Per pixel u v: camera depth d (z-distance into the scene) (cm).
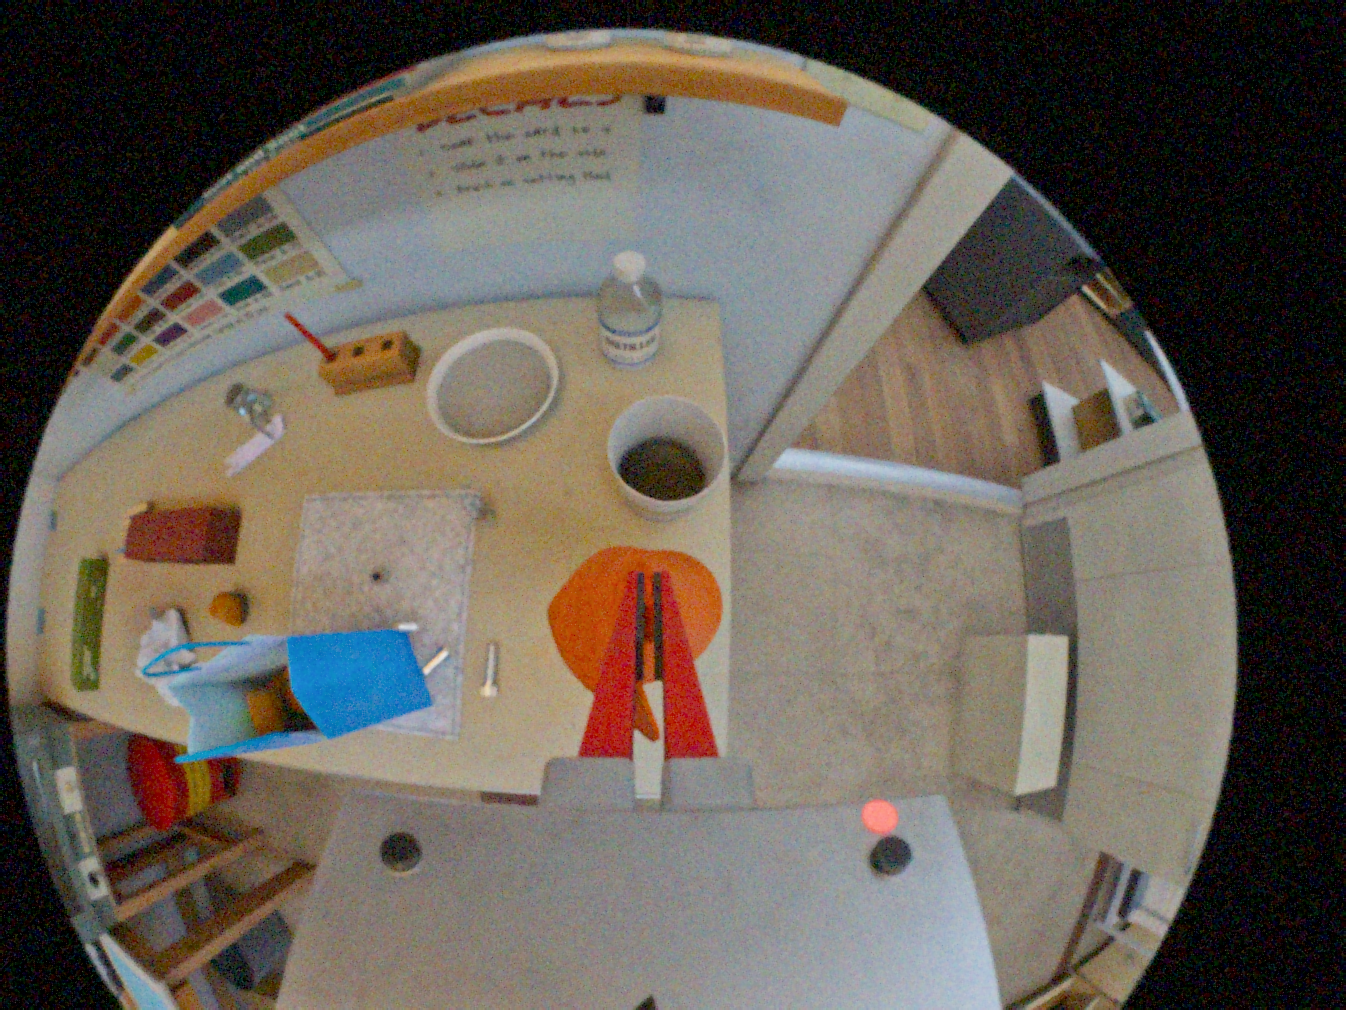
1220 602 35.6
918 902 5.4
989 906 129.8
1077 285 76.1
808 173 29.3
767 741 130.4
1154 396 125.8
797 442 129.7
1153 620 69.0
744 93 11.6
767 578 130.1
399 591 54.4
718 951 5.3
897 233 33.3
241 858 132.6
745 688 130.4
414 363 53.4
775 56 10.2
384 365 50.4
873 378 129.2
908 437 129.3
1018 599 129.2
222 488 55.1
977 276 96.0
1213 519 32.8
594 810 7.1
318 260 38.6
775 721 130.3
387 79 6.7
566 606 27.7
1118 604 84.0
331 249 37.6
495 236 42.1
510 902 5.9
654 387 54.4
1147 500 64.9
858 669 130.0
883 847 6.0
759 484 129.9
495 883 6.1
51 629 56.1
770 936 5.4
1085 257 51.5
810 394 77.0
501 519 54.7
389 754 55.0
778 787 130.4
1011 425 128.6
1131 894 106.5
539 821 6.9
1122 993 63.2
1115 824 77.9
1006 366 128.4
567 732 54.7
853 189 29.8
